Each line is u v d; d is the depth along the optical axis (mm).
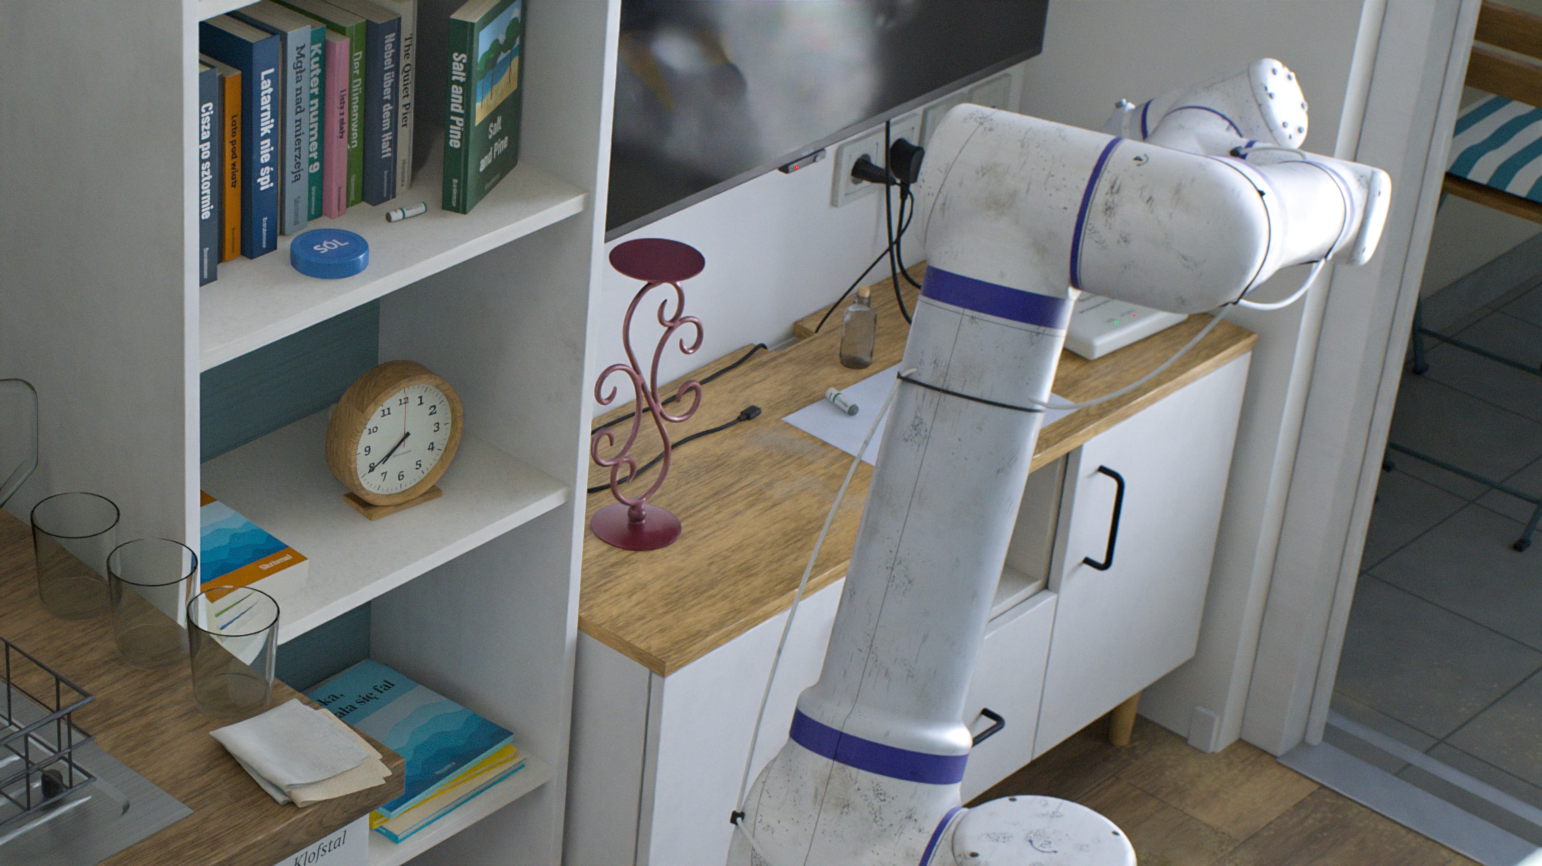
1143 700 4365
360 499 3261
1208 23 3917
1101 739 4327
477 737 3477
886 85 3732
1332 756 4290
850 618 2847
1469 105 5096
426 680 3601
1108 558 3884
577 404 3255
